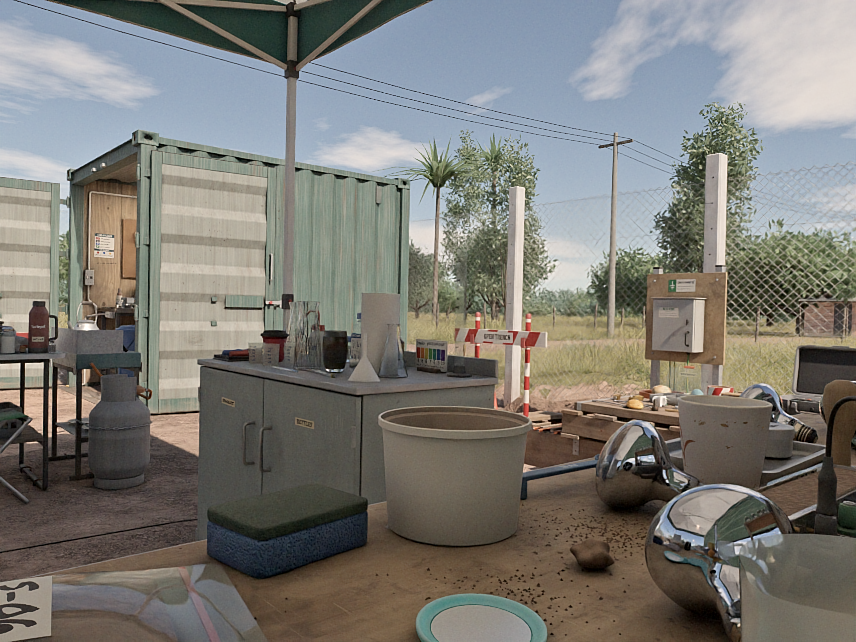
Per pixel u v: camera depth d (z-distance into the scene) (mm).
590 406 3094
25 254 7295
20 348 3438
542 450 3338
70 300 7519
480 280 40299
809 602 236
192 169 5903
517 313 6658
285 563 421
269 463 1925
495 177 40576
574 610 378
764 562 232
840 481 537
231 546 426
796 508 458
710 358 4540
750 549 228
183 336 5899
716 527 344
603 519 546
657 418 2838
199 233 5952
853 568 233
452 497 469
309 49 2803
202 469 2287
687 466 636
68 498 3305
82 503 3228
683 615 375
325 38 2718
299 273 6770
